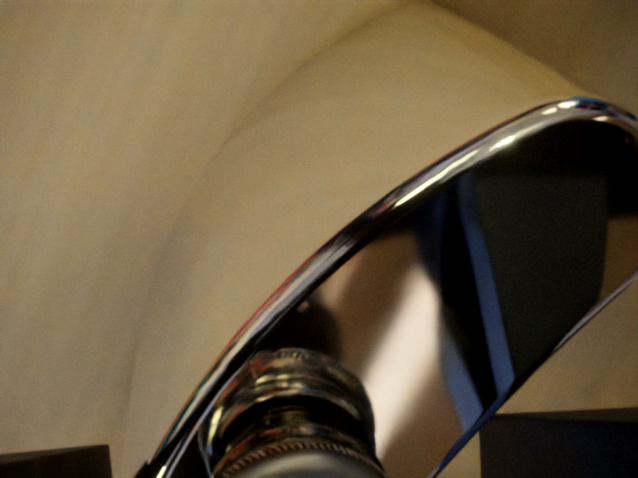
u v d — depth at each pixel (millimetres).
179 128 183
